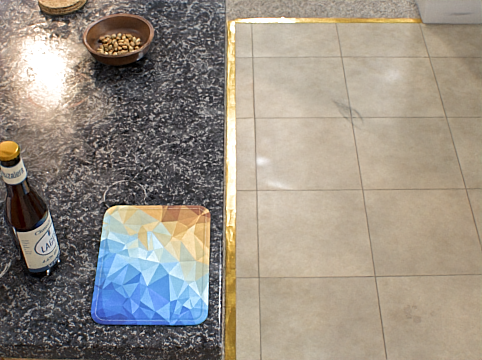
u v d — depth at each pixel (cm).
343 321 211.0
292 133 262.8
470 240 228.7
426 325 208.9
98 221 118.5
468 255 224.9
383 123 265.0
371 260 225.0
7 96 139.5
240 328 210.5
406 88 277.4
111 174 125.3
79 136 131.7
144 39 146.7
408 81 280.0
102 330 105.0
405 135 260.6
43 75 143.2
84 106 137.0
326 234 232.3
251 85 280.6
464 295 215.2
